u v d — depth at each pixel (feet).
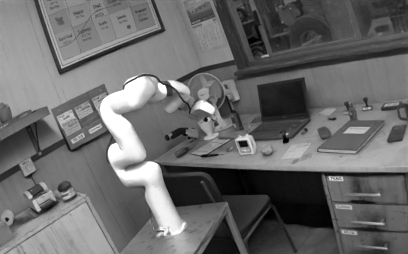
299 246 7.304
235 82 8.651
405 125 5.049
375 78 6.294
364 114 6.156
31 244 4.883
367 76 6.390
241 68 8.321
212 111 5.748
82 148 6.969
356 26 6.244
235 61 8.349
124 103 4.360
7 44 5.958
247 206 6.696
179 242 4.618
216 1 7.945
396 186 4.397
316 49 7.003
